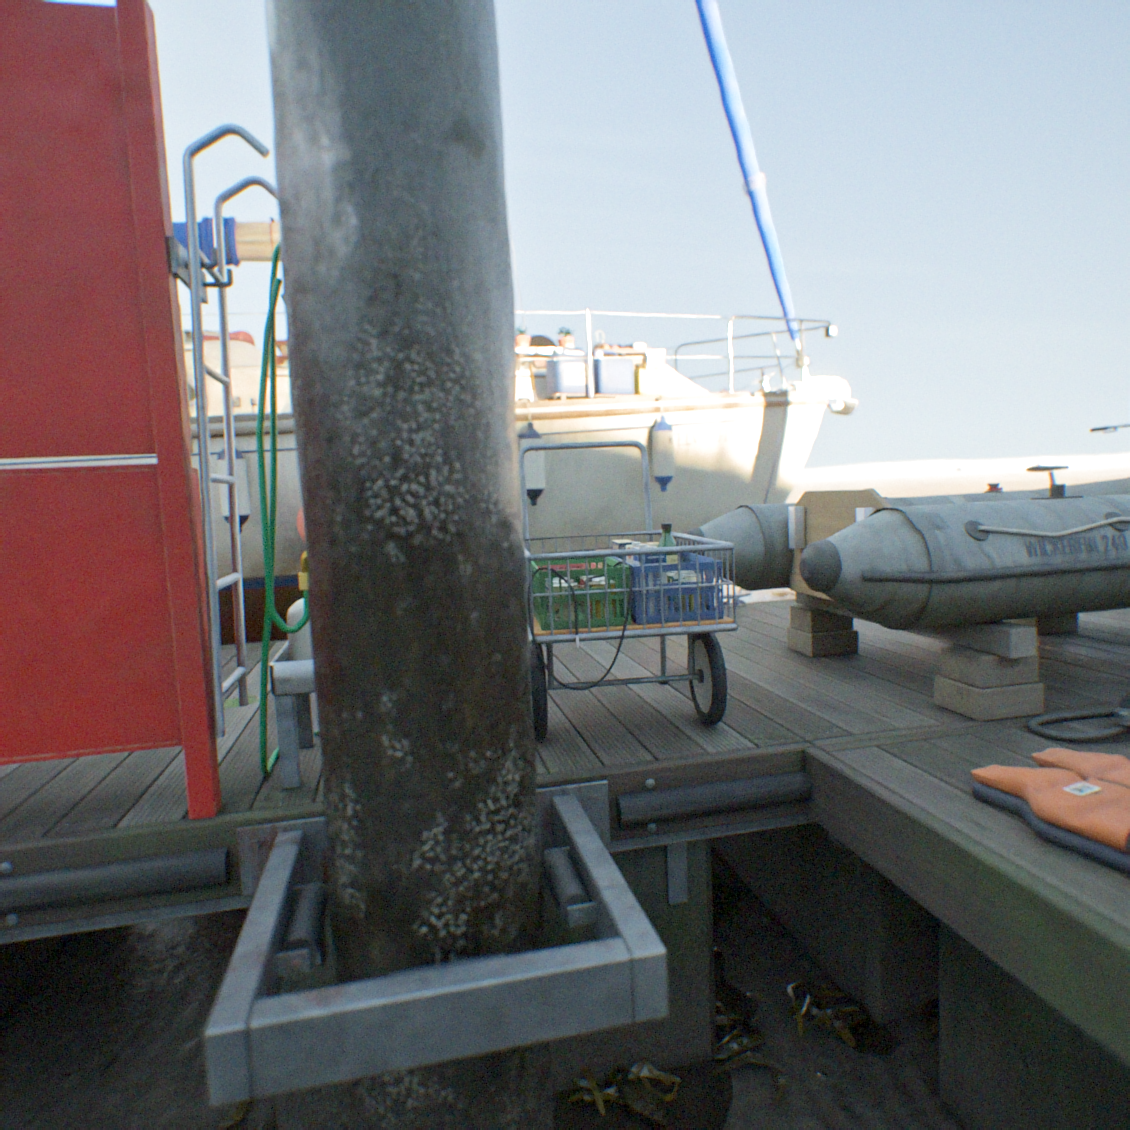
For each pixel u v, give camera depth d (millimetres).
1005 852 1432
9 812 1859
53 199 1656
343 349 1237
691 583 2036
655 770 1960
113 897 1672
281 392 4639
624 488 5162
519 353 5295
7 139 1630
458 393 1272
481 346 1300
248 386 4596
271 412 1871
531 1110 1434
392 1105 1352
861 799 1791
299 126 1232
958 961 1920
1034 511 2152
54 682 1728
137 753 2259
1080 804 1432
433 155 1229
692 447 5401
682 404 5264
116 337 1702
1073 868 1363
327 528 1283
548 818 1896
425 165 1223
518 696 1401
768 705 2447
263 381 1785
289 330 1329
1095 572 2120
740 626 3824
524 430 4660
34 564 1702
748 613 4190
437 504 1263
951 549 2027
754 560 2944
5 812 1855
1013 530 2068
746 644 3390
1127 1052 1144
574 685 2226
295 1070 1129
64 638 1726
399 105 1202
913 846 1612
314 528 1324
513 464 1389
